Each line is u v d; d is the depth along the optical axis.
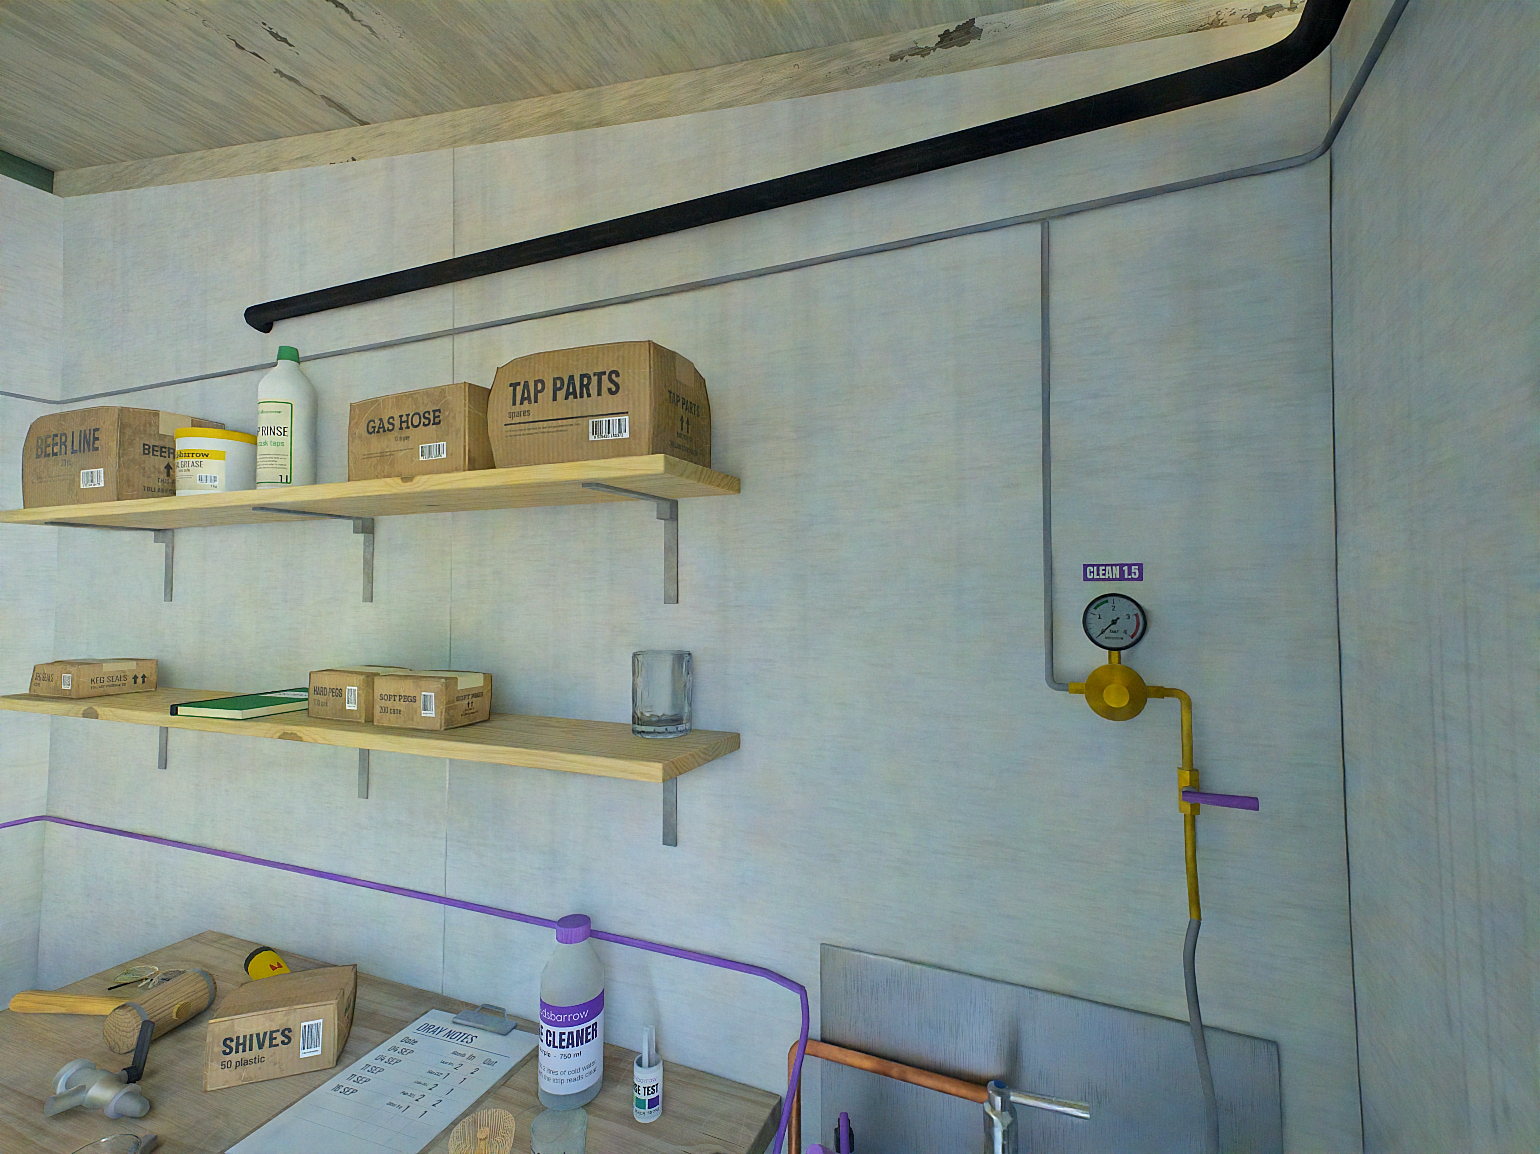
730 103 1.049
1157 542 0.800
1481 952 0.483
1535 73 0.414
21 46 1.274
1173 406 0.798
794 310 0.983
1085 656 0.825
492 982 1.157
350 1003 1.082
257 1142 0.879
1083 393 0.834
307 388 1.224
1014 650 0.856
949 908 0.877
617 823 1.072
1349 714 0.713
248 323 1.391
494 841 1.165
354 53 1.153
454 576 1.218
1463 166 0.489
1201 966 0.773
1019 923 0.845
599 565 1.100
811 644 0.958
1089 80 0.843
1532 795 0.421
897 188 0.930
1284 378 0.759
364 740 0.983
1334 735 0.733
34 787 1.673
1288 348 0.758
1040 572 0.847
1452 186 0.504
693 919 1.017
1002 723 0.859
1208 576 0.780
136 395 1.601
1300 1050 0.738
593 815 1.090
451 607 1.219
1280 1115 0.735
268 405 1.193
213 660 1.469
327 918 1.313
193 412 1.519
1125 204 0.824
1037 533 0.849
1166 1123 0.774
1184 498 0.791
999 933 0.854
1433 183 0.531
